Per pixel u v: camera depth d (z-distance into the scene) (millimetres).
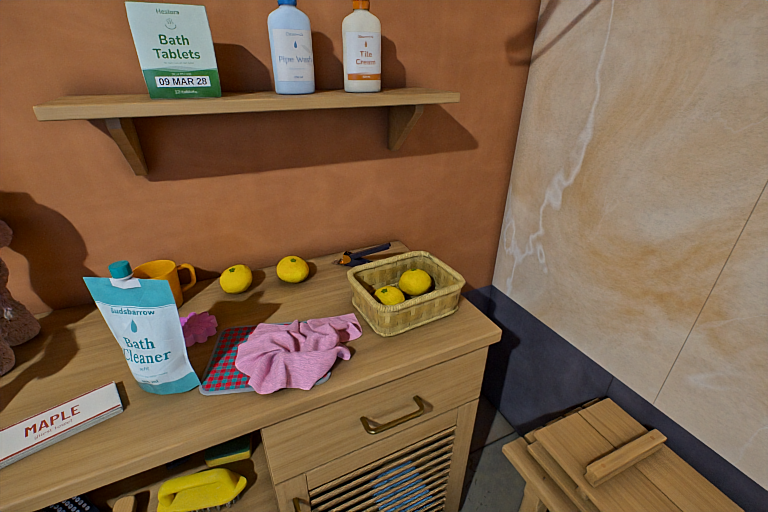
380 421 692
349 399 627
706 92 667
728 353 716
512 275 1227
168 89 586
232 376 597
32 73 596
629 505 695
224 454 807
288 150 822
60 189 676
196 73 592
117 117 538
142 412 540
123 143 602
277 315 745
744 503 741
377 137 900
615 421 856
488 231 1209
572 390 1090
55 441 495
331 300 793
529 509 834
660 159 757
